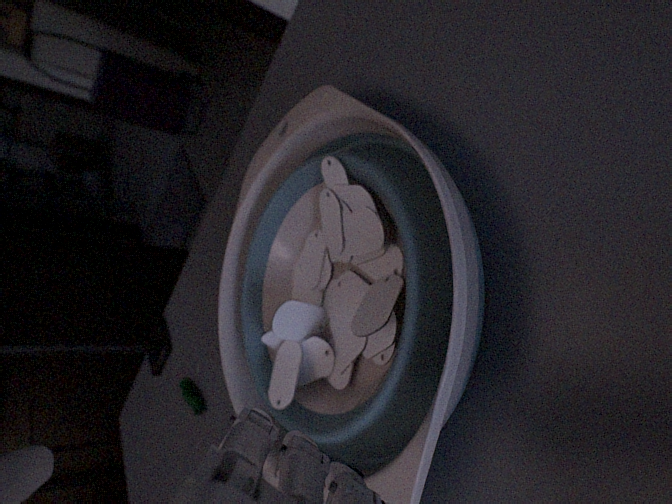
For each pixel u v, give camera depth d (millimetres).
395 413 241
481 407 231
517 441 214
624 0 200
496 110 245
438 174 223
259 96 476
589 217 200
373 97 328
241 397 358
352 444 265
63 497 936
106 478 1004
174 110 2754
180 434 535
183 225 2877
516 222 228
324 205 320
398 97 307
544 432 205
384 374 276
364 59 342
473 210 249
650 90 187
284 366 322
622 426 181
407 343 228
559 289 207
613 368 186
